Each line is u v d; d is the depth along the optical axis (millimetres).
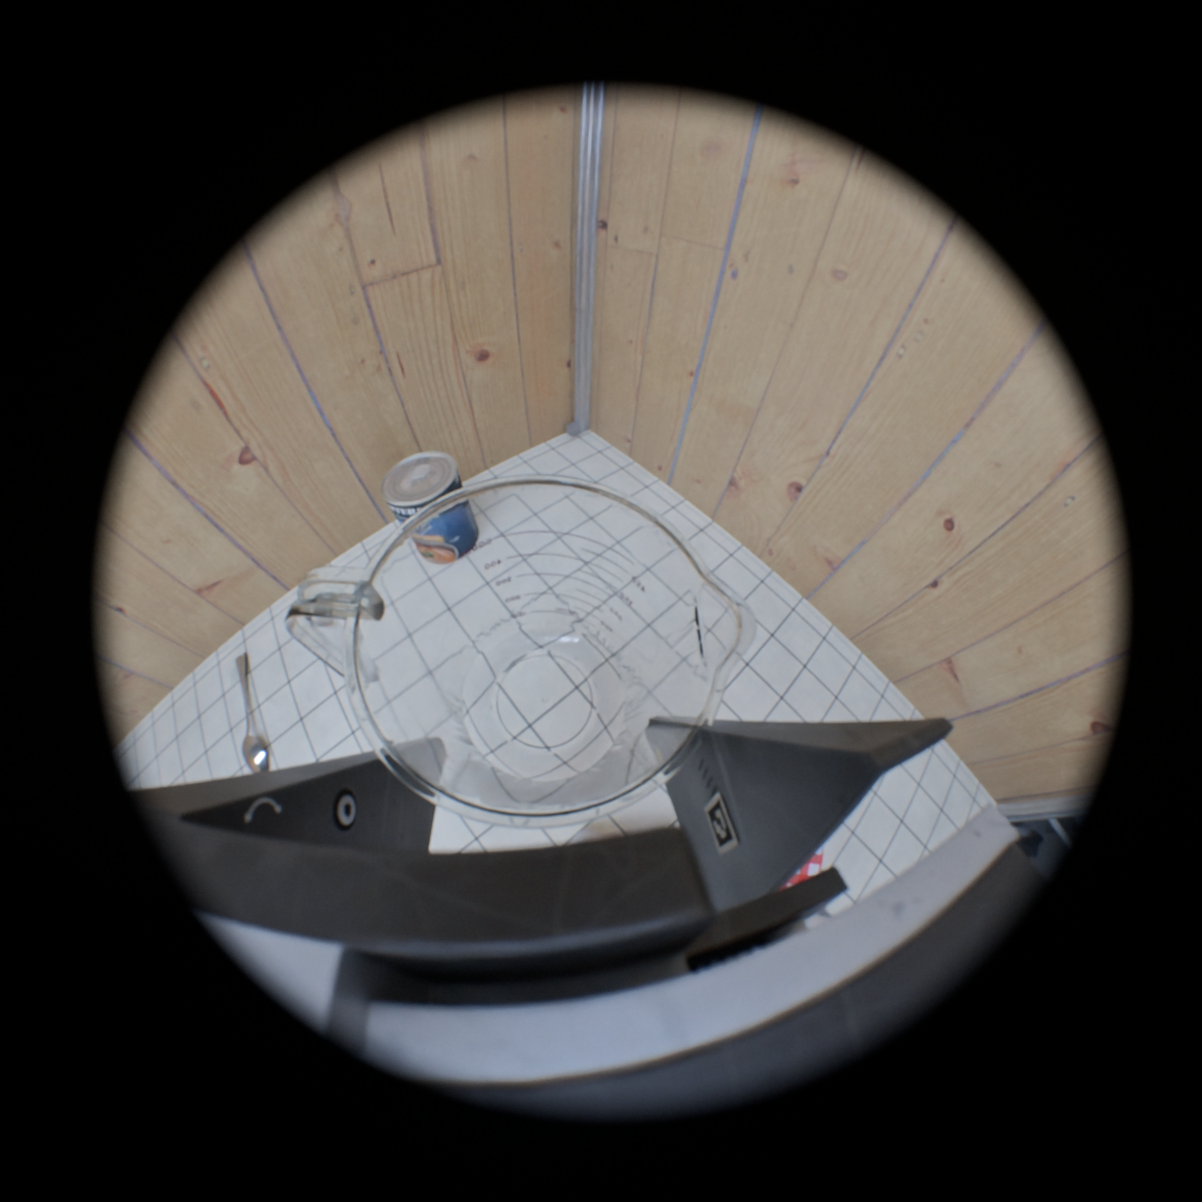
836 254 167
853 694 356
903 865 255
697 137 152
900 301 158
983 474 181
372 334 249
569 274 334
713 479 426
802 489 334
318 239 150
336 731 293
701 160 169
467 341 326
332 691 313
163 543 197
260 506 273
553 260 307
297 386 230
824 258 175
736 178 166
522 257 283
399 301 242
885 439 235
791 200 156
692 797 83
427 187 170
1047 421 122
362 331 240
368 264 195
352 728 297
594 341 420
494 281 288
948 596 257
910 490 241
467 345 330
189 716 263
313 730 289
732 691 351
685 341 325
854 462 271
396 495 313
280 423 240
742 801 59
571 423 539
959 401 169
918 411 199
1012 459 156
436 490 318
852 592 353
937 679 306
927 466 218
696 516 474
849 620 377
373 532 419
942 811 283
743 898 55
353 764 56
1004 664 228
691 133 152
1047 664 187
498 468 497
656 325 336
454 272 254
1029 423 133
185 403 154
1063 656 171
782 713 342
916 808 287
